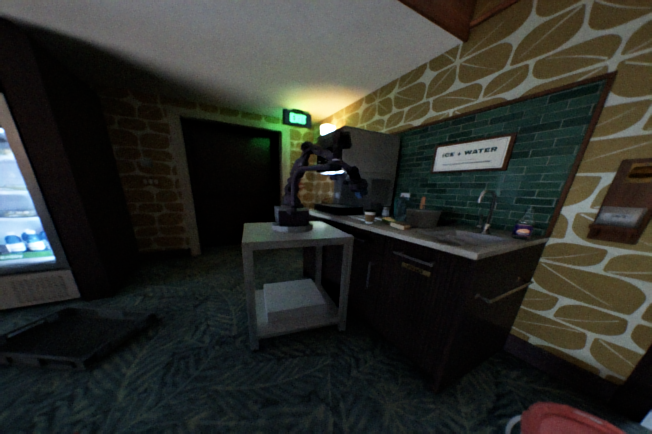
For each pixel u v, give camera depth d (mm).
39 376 975
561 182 951
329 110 2363
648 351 806
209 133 2648
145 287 1836
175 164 2315
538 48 970
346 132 744
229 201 2995
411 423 821
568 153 923
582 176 903
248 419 819
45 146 1279
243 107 2345
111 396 893
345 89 1854
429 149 1476
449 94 1329
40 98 1217
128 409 843
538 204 1026
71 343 1178
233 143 2804
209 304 1602
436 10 1051
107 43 1329
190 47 1345
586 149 885
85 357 1003
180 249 2578
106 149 1912
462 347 908
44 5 1054
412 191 1638
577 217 930
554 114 944
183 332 1291
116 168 2078
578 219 928
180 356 1110
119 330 1289
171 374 1004
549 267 1027
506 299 994
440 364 897
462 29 1163
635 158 788
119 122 2017
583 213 913
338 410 862
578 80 882
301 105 2242
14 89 1167
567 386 999
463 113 1257
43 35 1272
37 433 755
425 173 1525
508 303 1026
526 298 1118
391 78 1650
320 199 2991
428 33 1169
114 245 1808
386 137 1561
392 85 1694
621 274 847
